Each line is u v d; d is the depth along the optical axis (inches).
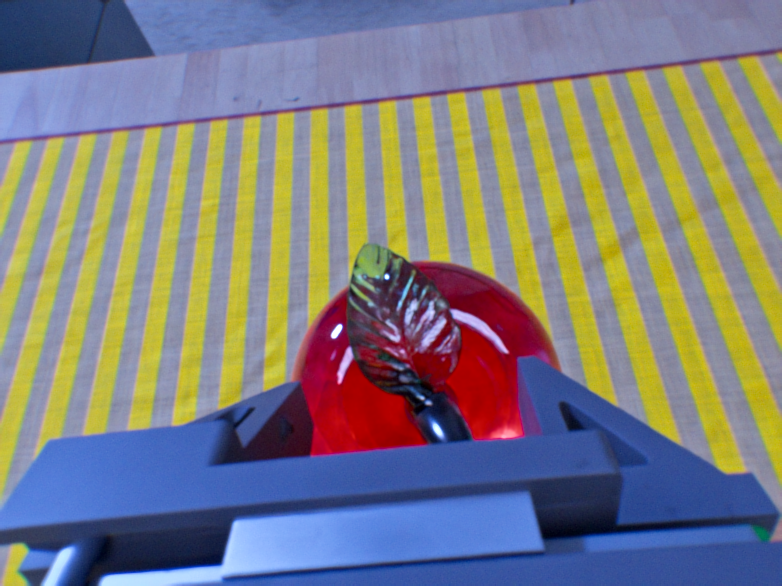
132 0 18.63
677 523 3.45
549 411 4.36
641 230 11.76
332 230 12.57
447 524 2.68
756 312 10.66
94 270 12.72
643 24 14.69
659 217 11.86
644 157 12.63
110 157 14.35
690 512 3.47
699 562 2.27
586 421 4.33
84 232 13.27
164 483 3.03
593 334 10.78
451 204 12.57
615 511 2.86
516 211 12.30
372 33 15.65
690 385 10.14
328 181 13.25
